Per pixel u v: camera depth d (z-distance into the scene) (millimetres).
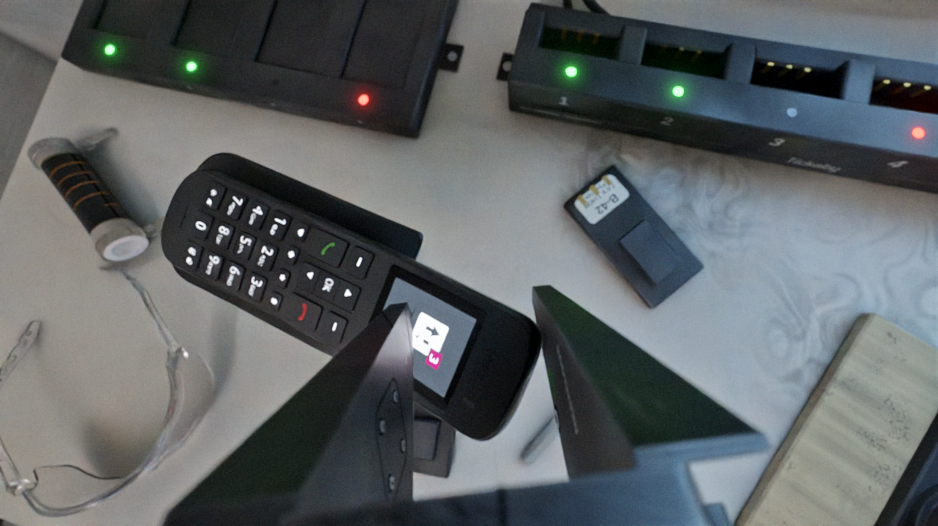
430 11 324
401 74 323
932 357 264
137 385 321
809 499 258
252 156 342
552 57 284
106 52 345
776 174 301
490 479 288
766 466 273
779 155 288
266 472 61
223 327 322
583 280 302
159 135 353
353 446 77
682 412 63
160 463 311
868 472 258
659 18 328
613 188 301
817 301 286
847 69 264
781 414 277
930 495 240
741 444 55
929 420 259
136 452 313
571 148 318
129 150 354
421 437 283
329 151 336
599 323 105
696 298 293
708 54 288
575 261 305
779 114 264
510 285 307
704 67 301
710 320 290
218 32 344
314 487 59
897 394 263
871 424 261
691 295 294
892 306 281
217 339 321
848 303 284
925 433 258
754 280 292
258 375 314
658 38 290
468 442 293
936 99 278
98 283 337
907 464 257
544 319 128
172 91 359
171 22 344
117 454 315
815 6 318
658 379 74
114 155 354
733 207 300
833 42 312
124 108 360
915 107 284
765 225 296
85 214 314
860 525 254
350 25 328
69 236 346
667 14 328
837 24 314
